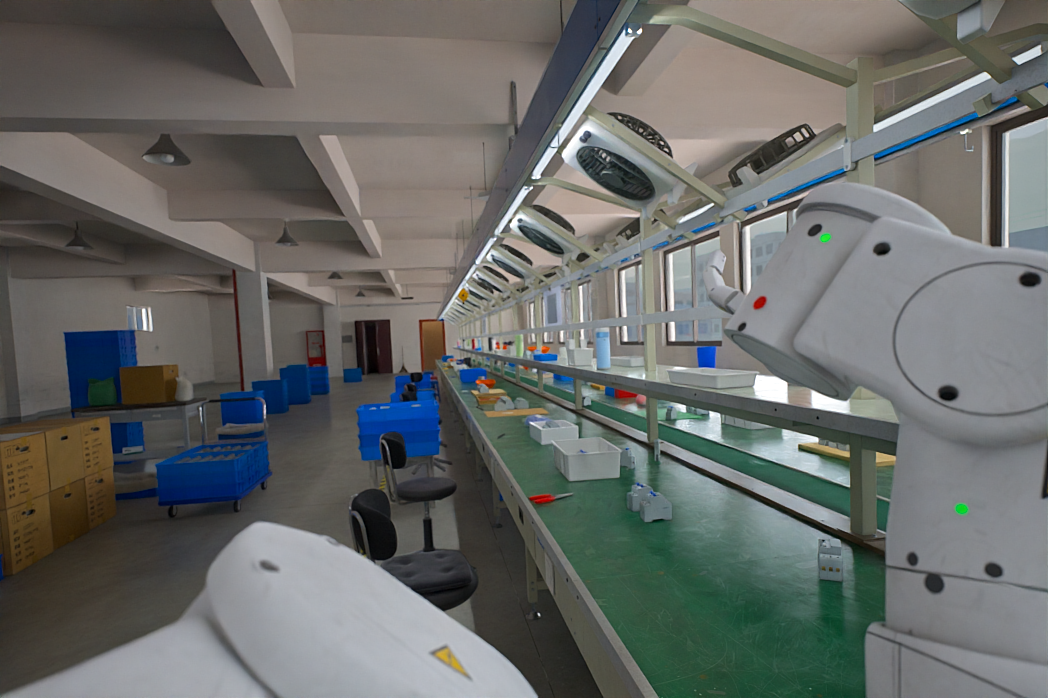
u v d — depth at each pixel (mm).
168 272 12412
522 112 4632
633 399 4561
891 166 5114
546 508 1773
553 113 1595
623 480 2068
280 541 219
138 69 4170
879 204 286
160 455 6289
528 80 4627
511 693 234
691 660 921
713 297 470
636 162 1877
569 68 1411
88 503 4284
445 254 13342
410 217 8982
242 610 175
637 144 1841
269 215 8579
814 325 273
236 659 170
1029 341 226
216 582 186
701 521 1587
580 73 1325
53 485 3876
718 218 1936
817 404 1321
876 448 1325
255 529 216
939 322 245
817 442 2488
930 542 245
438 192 8959
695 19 1255
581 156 2069
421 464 5731
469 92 4557
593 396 4916
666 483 2000
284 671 165
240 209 8510
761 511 1650
